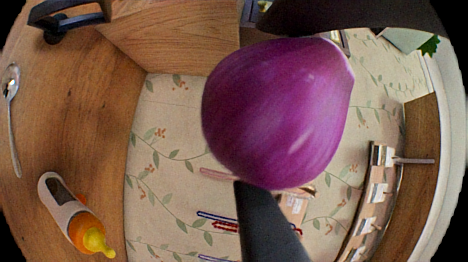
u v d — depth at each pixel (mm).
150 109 364
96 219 108
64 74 129
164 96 364
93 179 231
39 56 62
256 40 199
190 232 316
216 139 50
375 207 266
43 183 86
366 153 295
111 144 288
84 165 206
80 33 129
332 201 292
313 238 284
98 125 241
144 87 374
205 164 334
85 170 208
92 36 160
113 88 265
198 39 212
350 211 280
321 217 290
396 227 184
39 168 91
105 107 253
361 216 257
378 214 260
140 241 322
